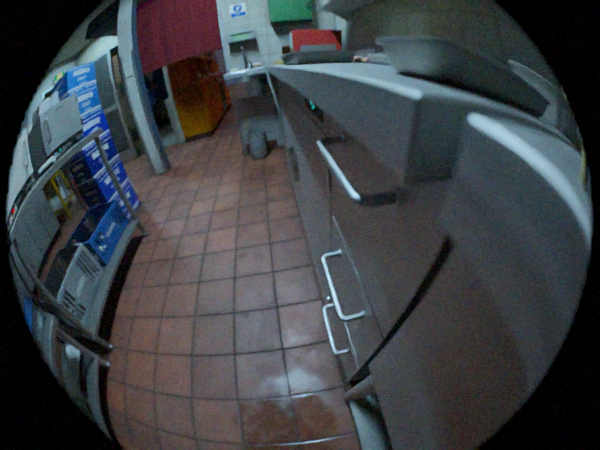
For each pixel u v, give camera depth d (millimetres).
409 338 129
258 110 1988
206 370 695
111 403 437
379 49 1054
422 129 68
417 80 104
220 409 567
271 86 1854
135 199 1657
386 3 747
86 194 1162
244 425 521
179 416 512
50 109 416
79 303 632
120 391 522
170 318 880
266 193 1617
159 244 1289
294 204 1482
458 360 73
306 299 940
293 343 787
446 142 73
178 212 1549
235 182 1795
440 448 54
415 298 170
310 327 836
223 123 3494
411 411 114
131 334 788
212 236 1309
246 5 1270
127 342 749
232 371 698
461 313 76
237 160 2143
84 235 1022
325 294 772
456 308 80
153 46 1389
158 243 1298
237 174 1903
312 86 203
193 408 555
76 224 1637
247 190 1676
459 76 89
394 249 194
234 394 623
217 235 1312
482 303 63
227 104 4206
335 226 433
